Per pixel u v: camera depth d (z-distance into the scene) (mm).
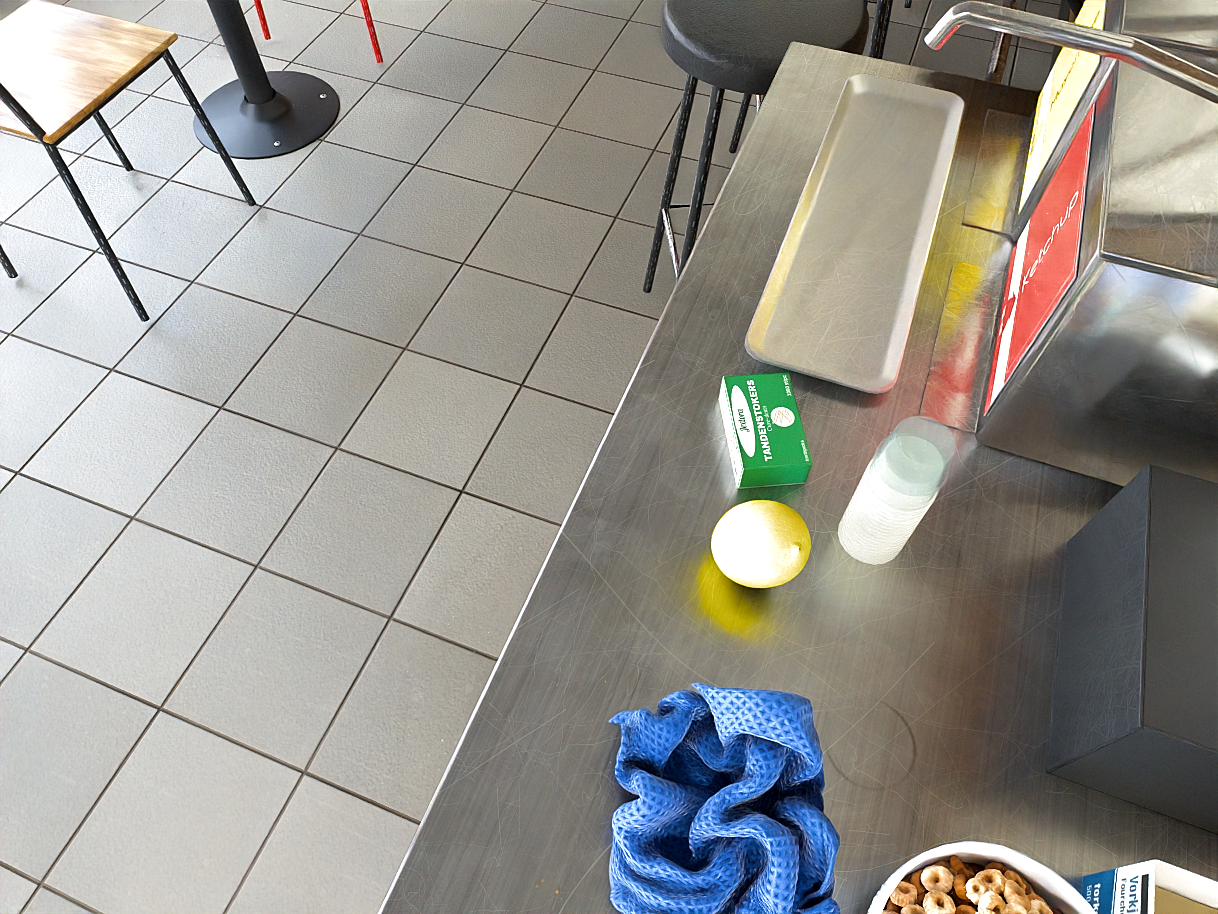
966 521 618
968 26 2641
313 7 2711
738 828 460
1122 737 444
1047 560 600
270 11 2698
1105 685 477
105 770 1401
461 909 479
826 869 462
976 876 432
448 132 2349
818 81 923
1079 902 420
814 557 602
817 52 954
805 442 622
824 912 455
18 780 1393
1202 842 497
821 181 826
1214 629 456
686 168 2261
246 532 1649
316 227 2135
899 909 435
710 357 705
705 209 2169
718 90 1304
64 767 1404
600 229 2129
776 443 621
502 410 1813
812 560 600
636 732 502
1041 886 439
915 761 523
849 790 514
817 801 482
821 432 662
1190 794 468
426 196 2200
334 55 2560
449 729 1437
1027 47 2576
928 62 2533
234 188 2219
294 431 1784
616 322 1953
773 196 818
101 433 1782
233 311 1975
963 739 531
